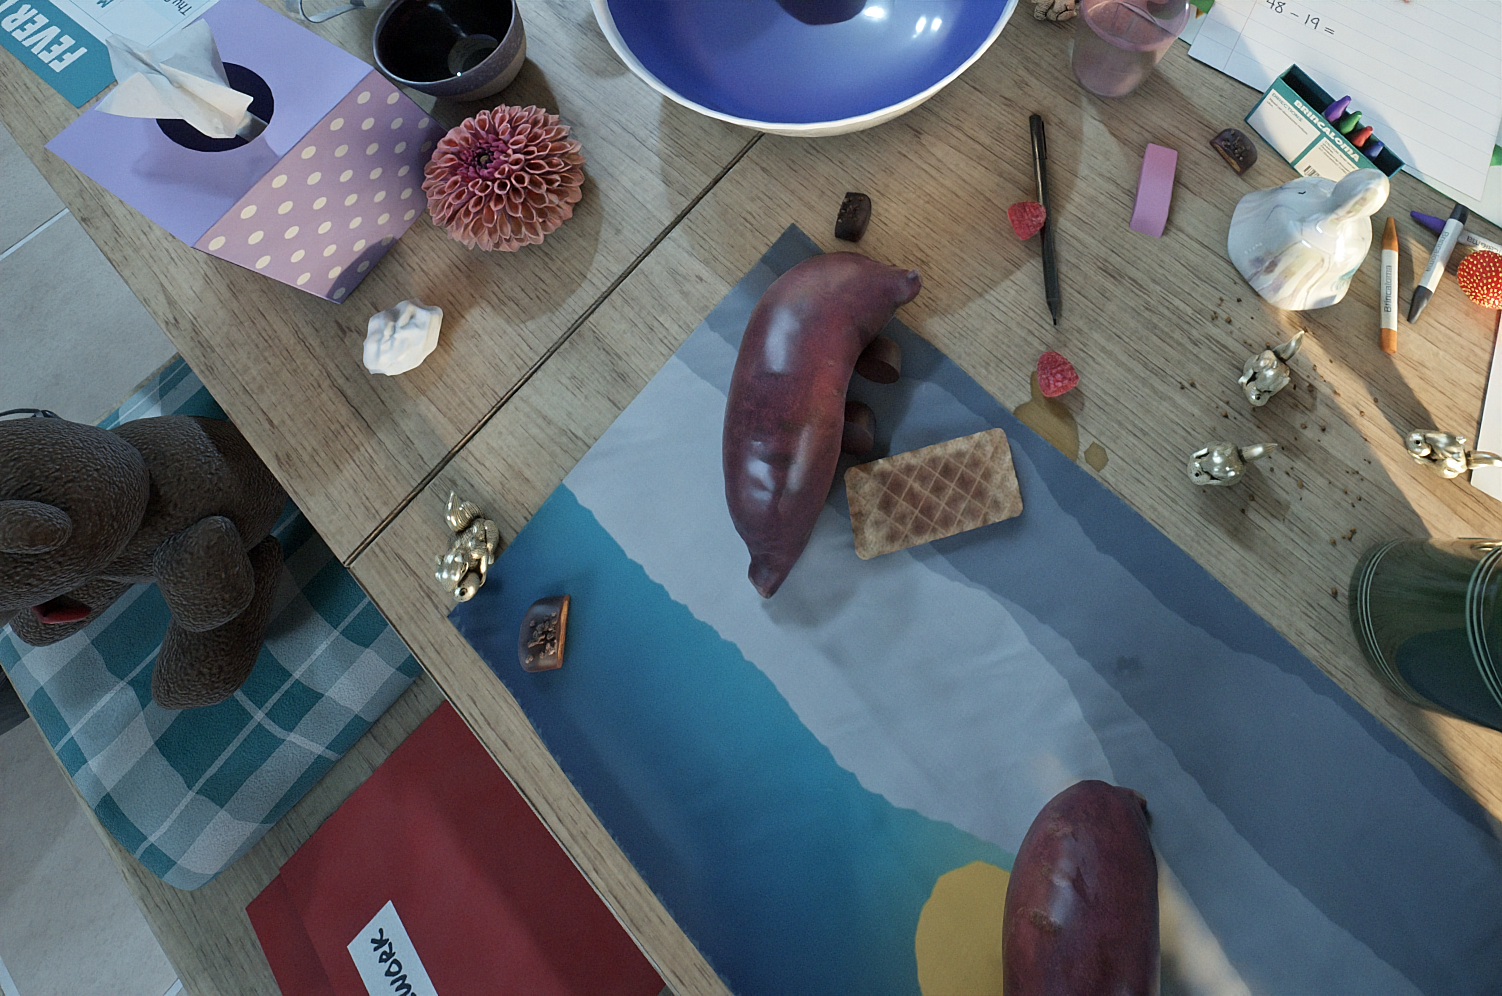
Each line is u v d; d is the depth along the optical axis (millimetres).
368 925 561
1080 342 513
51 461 457
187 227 412
